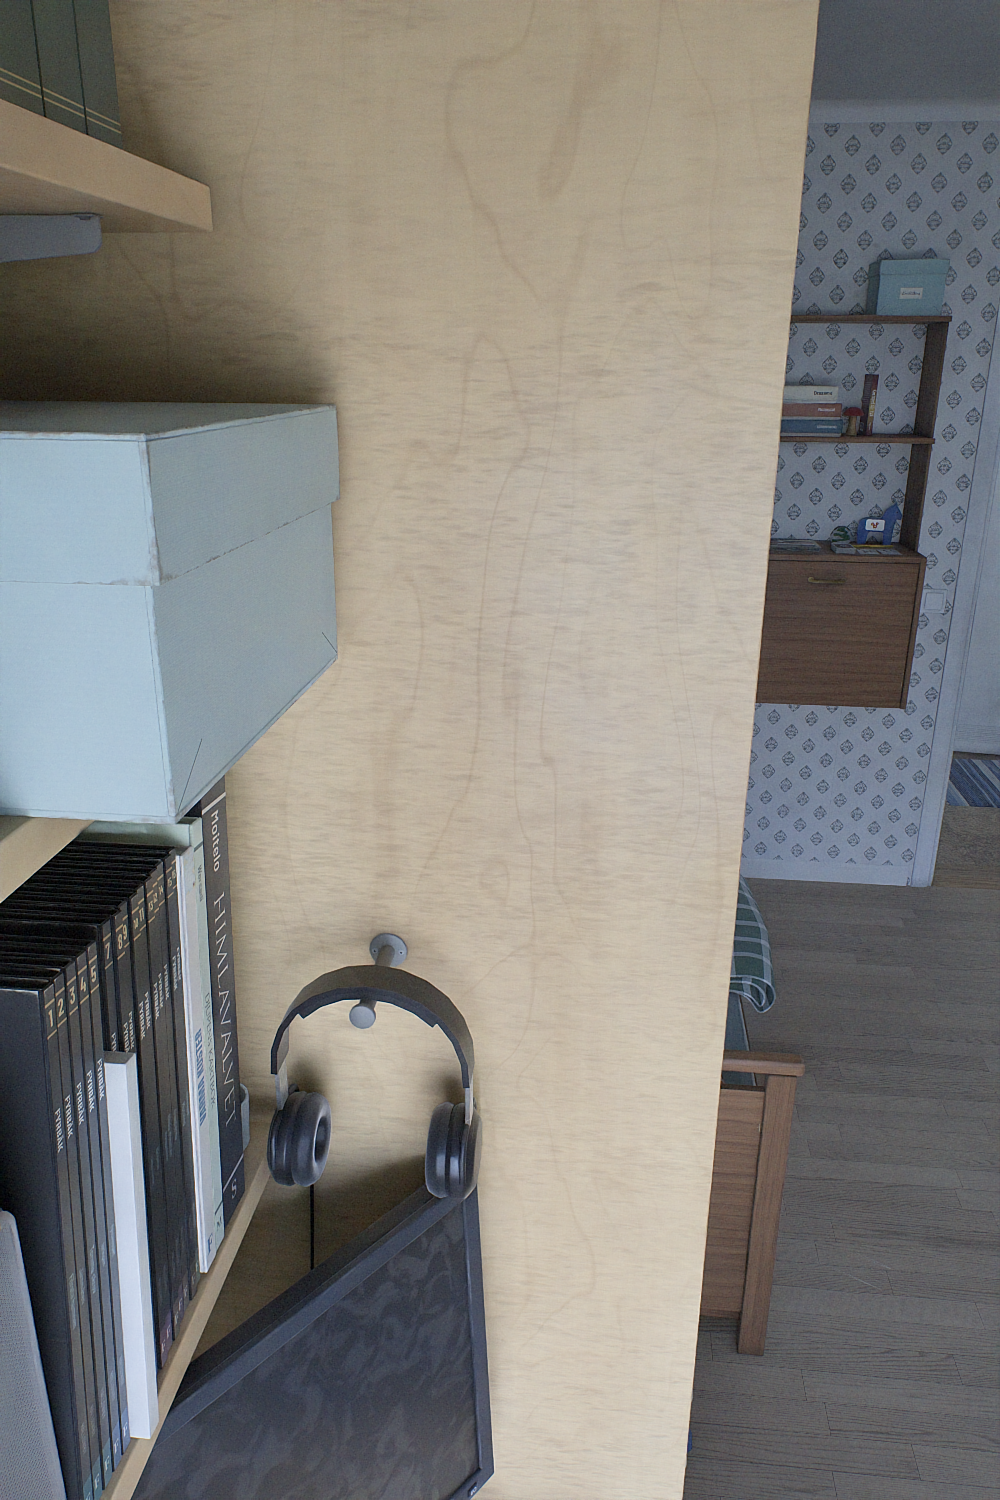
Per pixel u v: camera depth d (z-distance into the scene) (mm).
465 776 795
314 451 631
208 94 660
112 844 652
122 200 532
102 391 728
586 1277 942
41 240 576
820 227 3262
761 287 664
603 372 690
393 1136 913
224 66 654
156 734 453
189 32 650
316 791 812
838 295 3319
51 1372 548
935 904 3810
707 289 668
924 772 3799
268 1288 986
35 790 469
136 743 456
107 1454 589
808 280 3314
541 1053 869
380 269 684
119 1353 595
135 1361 604
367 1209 942
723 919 812
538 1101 885
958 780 4928
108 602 436
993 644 5071
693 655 746
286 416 576
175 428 437
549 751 781
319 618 675
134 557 424
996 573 4967
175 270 697
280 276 691
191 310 704
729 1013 2319
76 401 686
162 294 703
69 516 422
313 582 659
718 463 702
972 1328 2140
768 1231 1973
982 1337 2120
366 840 821
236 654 531
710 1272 2029
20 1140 520
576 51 632
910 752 3780
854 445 3460
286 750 803
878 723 3758
